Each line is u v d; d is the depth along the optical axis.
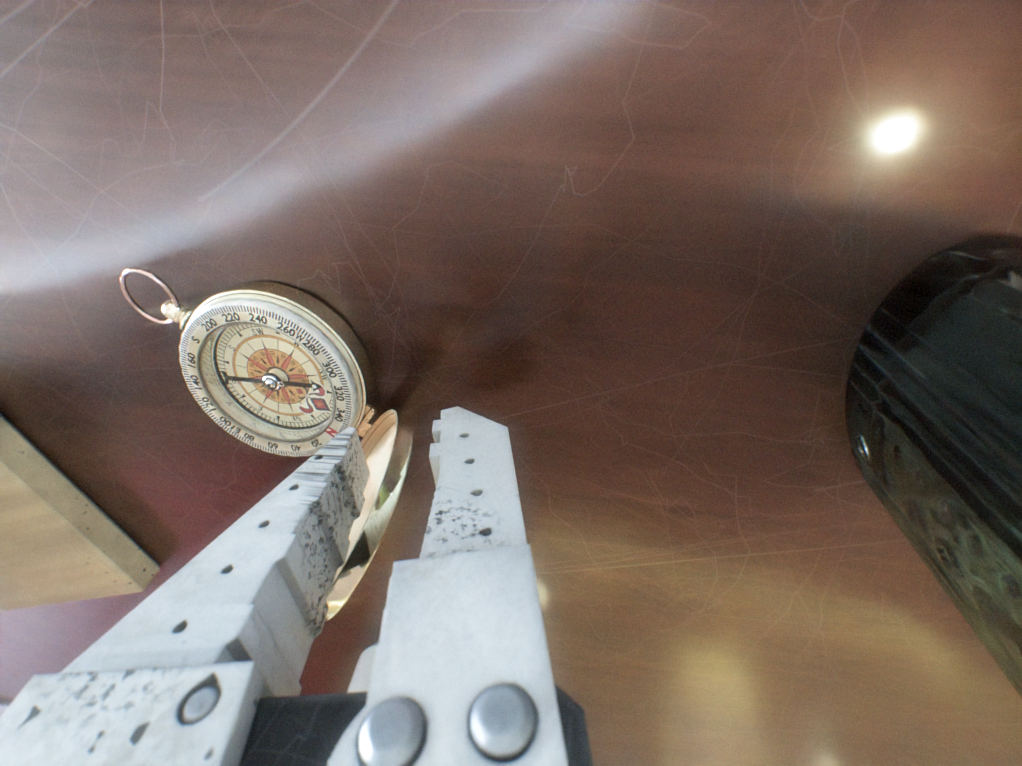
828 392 0.113
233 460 0.157
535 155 0.096
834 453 0.121
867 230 0.094
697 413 0.121
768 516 0.135
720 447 0.125
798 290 0.102
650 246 0.101
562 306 0.111
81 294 0.131
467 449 0.097
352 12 0.088
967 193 0.088
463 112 0.093
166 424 0.153
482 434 0.101
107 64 0.099
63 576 0.189
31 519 0.171
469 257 0.109
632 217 0.099
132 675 0.054
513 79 0.089
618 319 0.111
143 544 0.191
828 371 0.110
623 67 0.086
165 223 0.116
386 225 0.108
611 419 0.126
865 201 0.091
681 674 0.183
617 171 0.095
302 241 0.113
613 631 0.175
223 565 0.076
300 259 0.115
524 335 0.117
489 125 0.094
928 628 0.149
